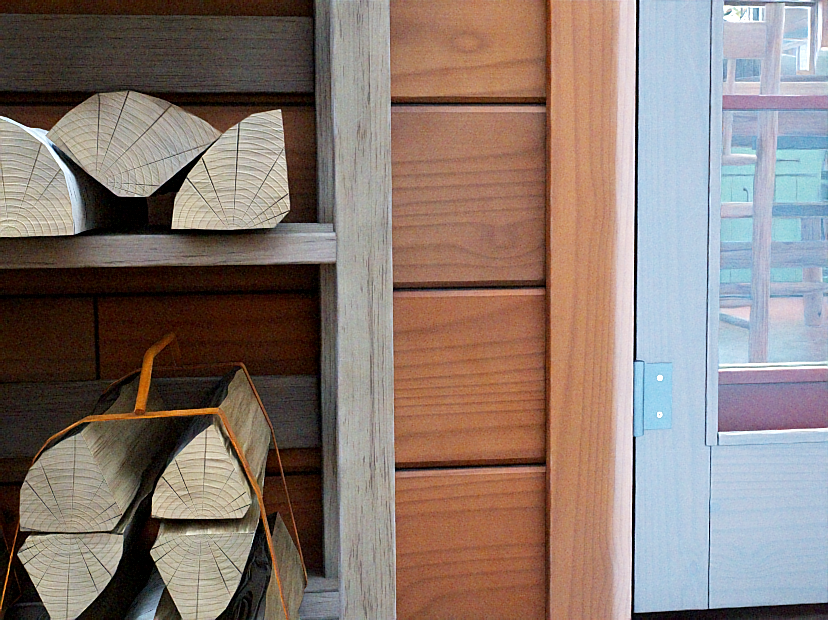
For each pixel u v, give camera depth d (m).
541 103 1.212
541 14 1.204
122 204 0.991
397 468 1.229
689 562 1.279
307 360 1.207
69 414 1.165
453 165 1.207
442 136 1.203
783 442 1.276
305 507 1.221
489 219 1.217
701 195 1.243
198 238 0.809
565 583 1.239
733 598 1.289
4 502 1.183
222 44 1.151
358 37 0.808
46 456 0.820
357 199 0.818
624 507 1.240
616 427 1.231
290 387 1.189
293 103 1.182
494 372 1.232
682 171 1.238
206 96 1.171
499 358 1.231
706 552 1.280
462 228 1.214
